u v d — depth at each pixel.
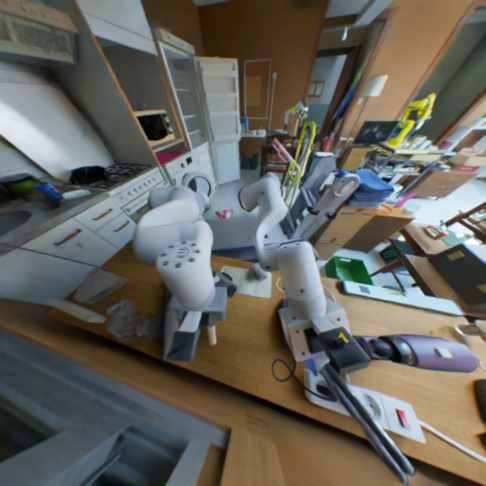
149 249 0.199
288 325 0.226
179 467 0.150
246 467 0.163
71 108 1.013
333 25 1.930
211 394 0.340
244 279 0.545
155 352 0.395
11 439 0.164
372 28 2.692
